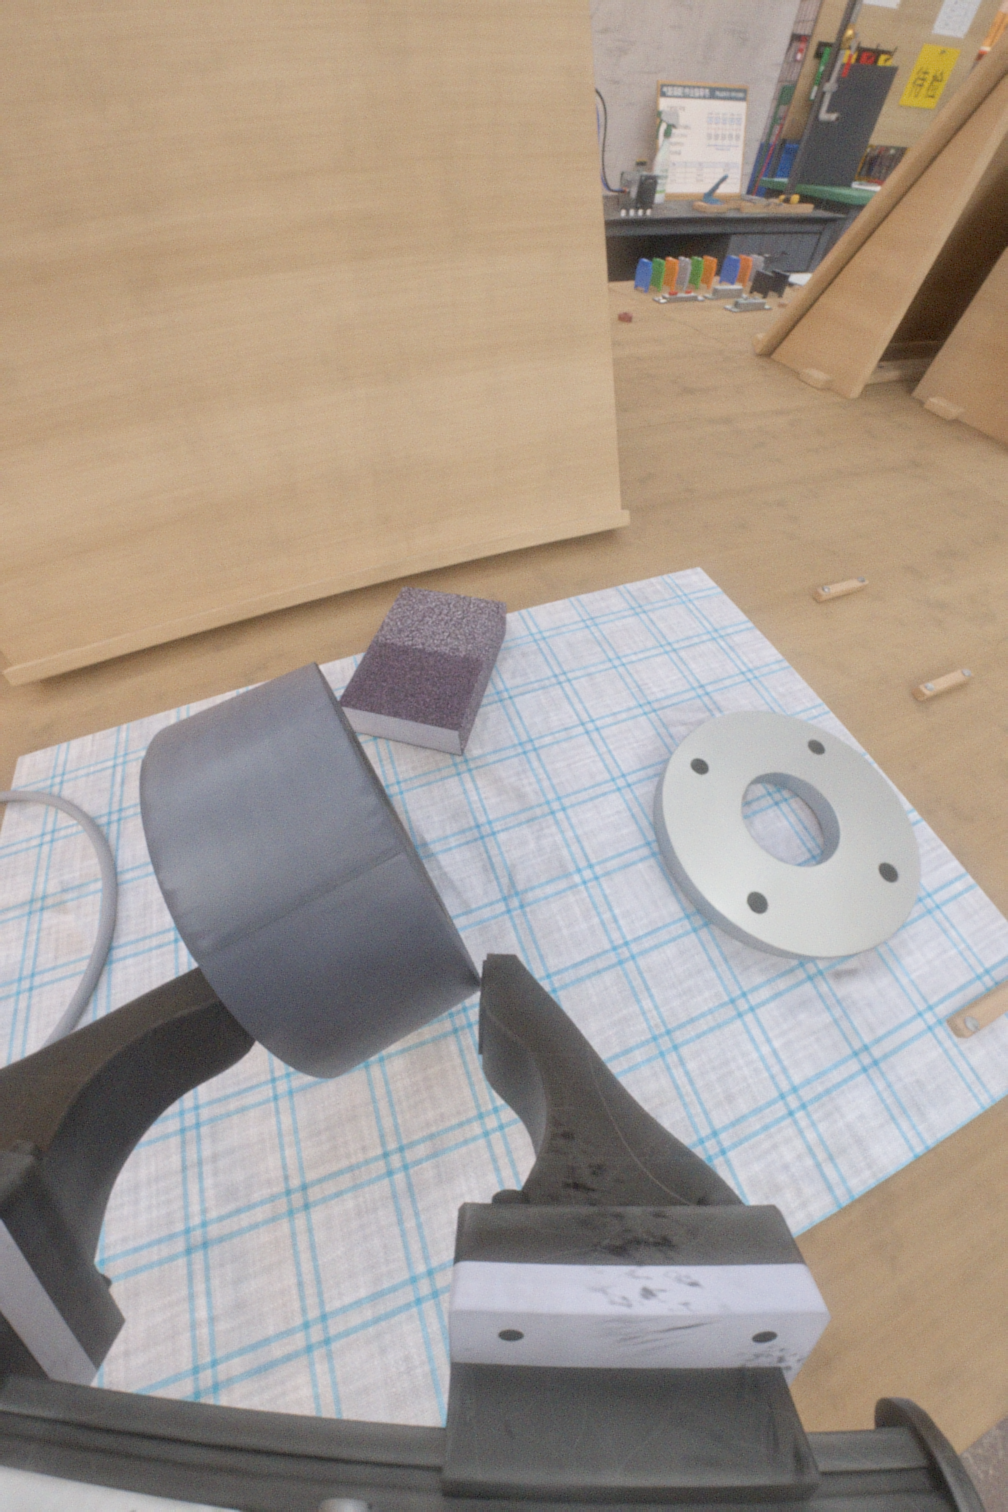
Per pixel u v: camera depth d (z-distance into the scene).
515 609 0.301
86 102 0.166
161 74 0.168
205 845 0.086
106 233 0.188
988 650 0.281
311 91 0.184
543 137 0.215
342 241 0.215
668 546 0.338
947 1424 0.114
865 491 0.387
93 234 0.187
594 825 0.219
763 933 0.176
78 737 0.254
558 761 0.238
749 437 0.440
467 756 0.240
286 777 0.093
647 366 0.547
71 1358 0.054
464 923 0.196
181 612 0.278
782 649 0.281
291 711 0.103
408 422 0.266
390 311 0.236
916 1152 0.149
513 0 0.186
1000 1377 0.119
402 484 0.282
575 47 0.200
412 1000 0.103
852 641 0.285
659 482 0.389
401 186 0.211
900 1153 0.149
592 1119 0.070
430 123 0.201
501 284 0.244
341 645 0.287
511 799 0.227
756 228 1.423
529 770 0.235
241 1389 0.121
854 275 0.446
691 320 0.664
